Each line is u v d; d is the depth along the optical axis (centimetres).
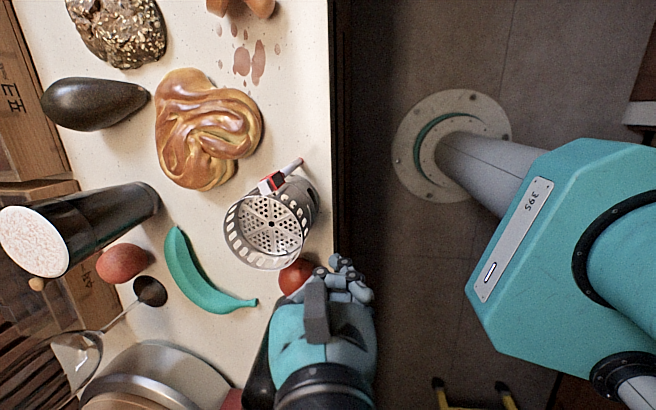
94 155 39.7
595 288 30.5
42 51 35.5
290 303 19.6
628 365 33.9
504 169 52.8
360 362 16.0
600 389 35.9
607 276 27.8
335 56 57.0
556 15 93.7
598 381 35.6
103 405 42.0
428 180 110.2
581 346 35.0
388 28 102.7
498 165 55.5
